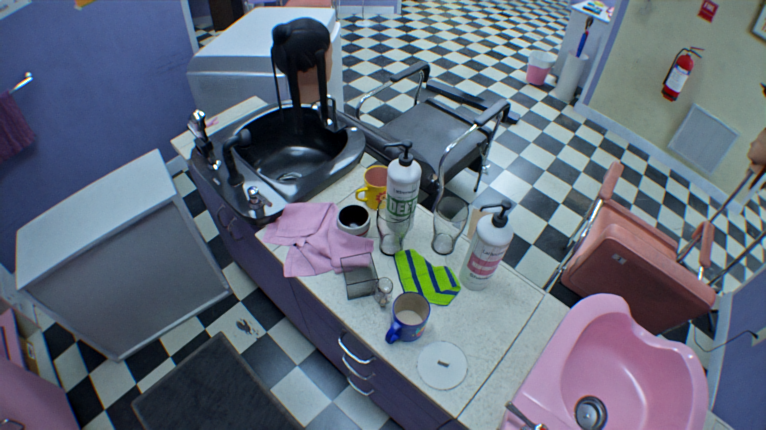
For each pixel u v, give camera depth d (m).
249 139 0.965
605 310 0.808
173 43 1.800
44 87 1.292
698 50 1.997
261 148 1.339
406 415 1.100
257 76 1.532
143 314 1.411
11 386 0.808
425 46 3.817
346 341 1.011
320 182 1.052
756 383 1.028
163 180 1.222
